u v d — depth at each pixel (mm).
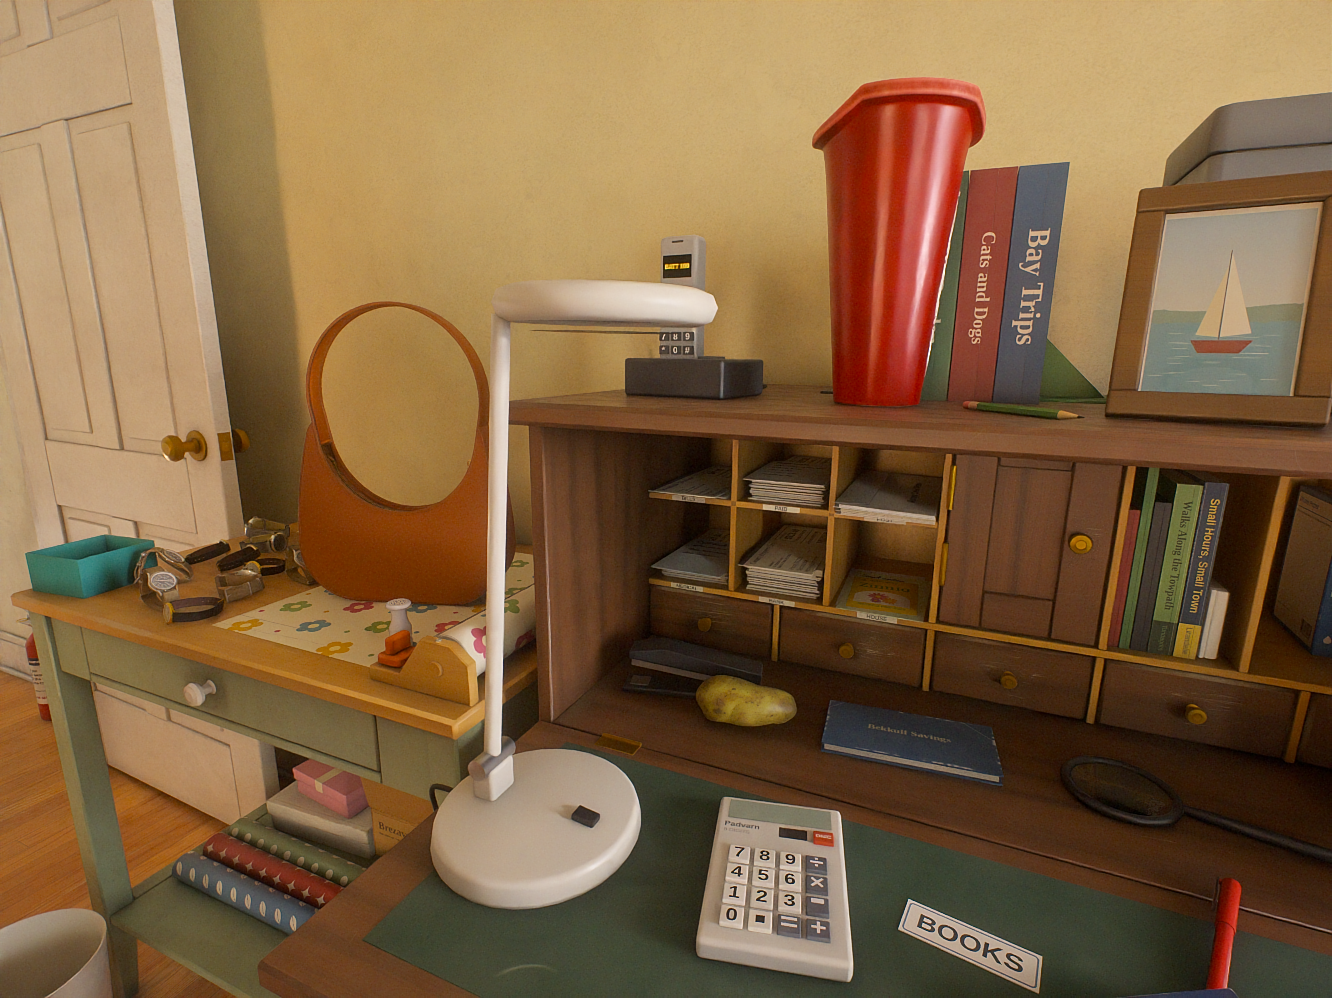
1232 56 764
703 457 1041
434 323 1295
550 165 1131
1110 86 813
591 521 736
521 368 1235
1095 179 837
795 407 587
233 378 1562
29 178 1399
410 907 466
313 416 937
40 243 1430
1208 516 644
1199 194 495
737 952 420
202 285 1241
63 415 1528
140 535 1493
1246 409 470
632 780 605
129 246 1294
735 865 481
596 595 763
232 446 1321
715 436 540
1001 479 703
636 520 841
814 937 424
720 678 697
